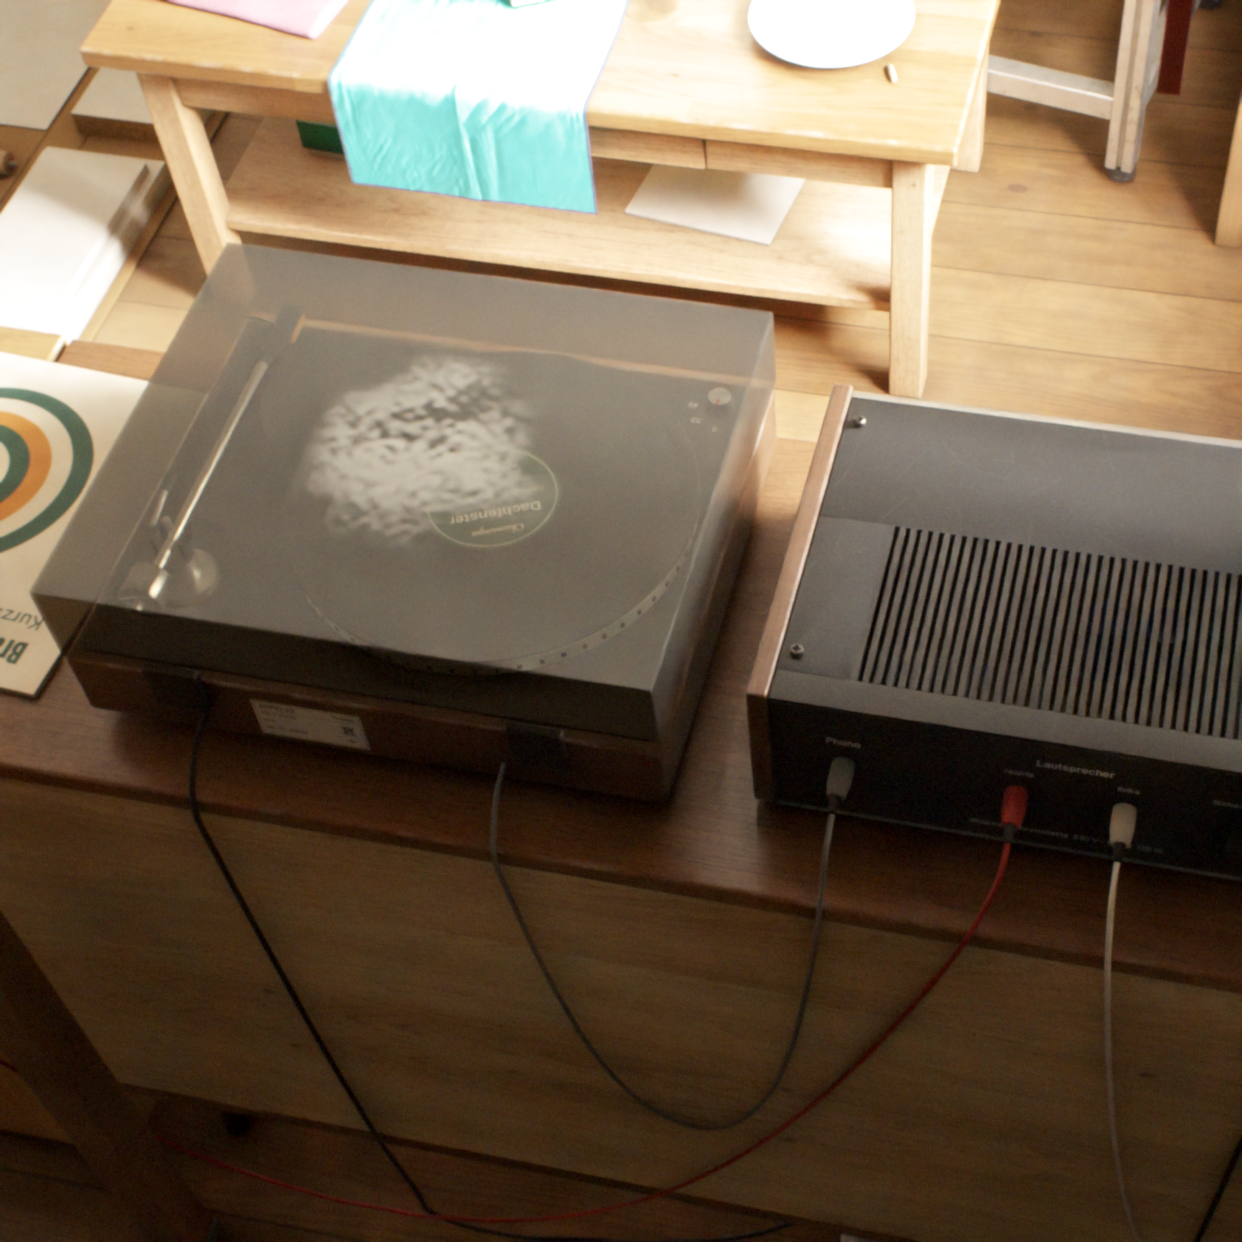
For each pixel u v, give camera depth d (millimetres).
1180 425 2661
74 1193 2084
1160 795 1275
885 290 2623
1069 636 1306
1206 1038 1379
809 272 2650
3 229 2899
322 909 1523
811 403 2714
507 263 2706
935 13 2471
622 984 1512
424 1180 2075
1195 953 1315
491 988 1569
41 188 2950
